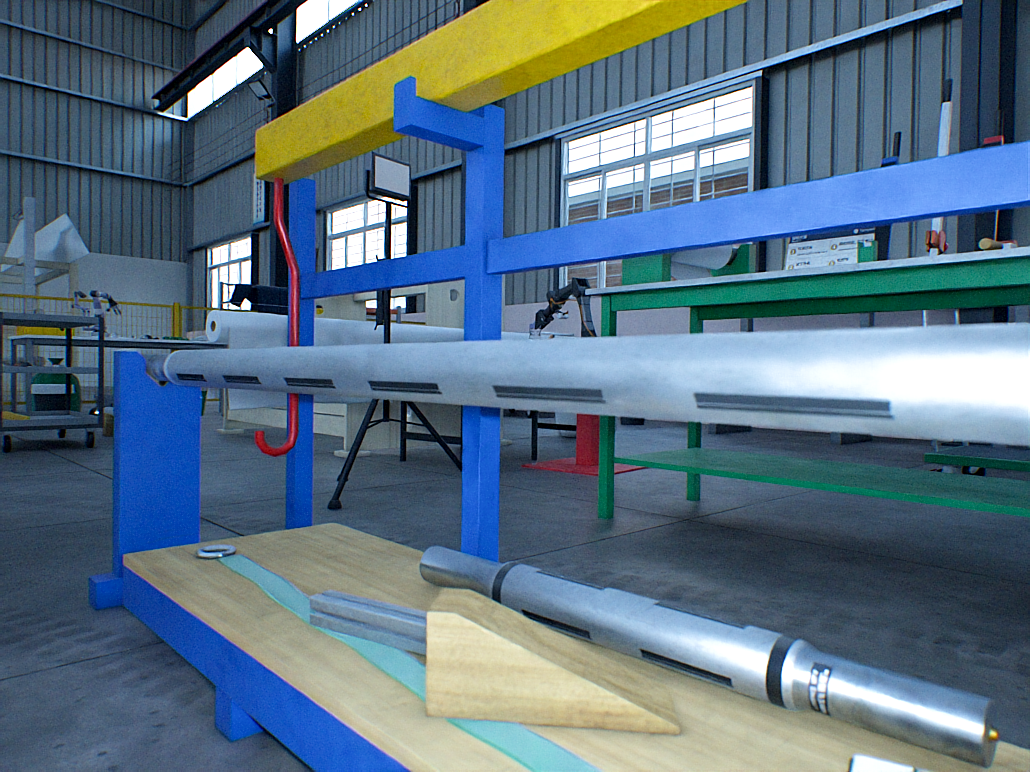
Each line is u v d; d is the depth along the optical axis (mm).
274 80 13984
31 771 924
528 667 736
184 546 1449
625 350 626
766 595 1702
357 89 1400
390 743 711
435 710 748
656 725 721
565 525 2443
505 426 6722
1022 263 1659
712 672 814
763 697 780
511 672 738
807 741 713
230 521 2431
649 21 934
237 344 3127
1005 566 1994
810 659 759
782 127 7038
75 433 5448
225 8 17237
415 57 1259
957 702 665
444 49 1198
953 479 2128
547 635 798
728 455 2669
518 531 2342
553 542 2198
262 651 927
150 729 1035
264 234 15638
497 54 1101
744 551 2121
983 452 3353
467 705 744
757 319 7045
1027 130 5585
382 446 4430
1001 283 1689
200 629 1087
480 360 760
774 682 762
